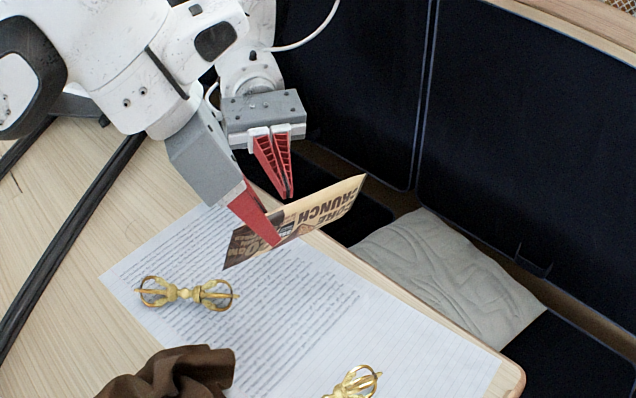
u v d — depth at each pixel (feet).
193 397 1.455
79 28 0.986
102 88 1.103
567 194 2.869
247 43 2.314
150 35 1.089
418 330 1.803
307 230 1.879
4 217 2.175
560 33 2.552
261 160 2.020
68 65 1.050
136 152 2.610
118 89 1.107
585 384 2.713
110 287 1.894
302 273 2.003
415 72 3.386
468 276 2.926
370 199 4.038
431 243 3.146
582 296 3.058
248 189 1.648
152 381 1.581
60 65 1.025
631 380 2.716
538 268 3.108
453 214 3.631
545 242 3.125
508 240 3.349
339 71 3.845
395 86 3.545
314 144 4.765
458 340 1.768
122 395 1.482
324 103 4.097
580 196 2.806
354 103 3.870
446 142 3.424
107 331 1.735
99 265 1.983
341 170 4.642
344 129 4.068
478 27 2.900
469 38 2.973
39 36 0.965
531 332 3.033
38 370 1.567
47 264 1.869
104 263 1.993
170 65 1.137
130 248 2.068
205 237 2.136
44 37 0.975
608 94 2.452
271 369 1.664
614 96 2.430
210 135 1.241
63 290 1.864
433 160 3.569
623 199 2.594
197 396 1.449
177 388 1.543
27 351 1.620
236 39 1.208
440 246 3.120
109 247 2.066
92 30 1.005
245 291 1.921
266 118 2.087
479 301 2.822
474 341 1.766
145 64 1.101
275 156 2.071
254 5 2.186
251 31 2.306
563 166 2.825
